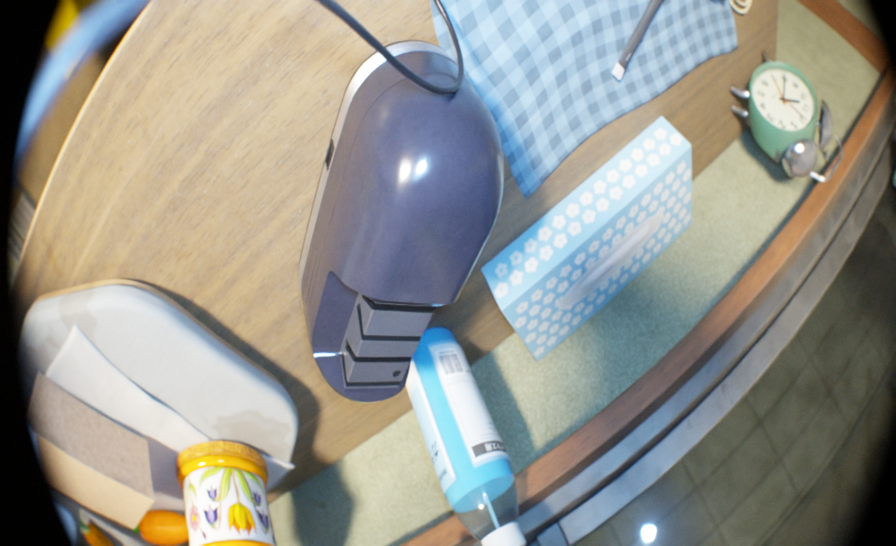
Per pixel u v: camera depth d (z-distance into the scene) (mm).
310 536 502
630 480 407
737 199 468
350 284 233
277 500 549
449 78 222
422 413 391
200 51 198
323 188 265
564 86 327
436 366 403
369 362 270
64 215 191
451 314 436
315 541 495
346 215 229
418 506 470
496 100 308
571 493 407
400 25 248
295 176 278
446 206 212
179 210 247
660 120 392
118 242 230
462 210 218
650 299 470
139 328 243
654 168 374
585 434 388
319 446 485
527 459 448
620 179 386
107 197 209
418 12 247
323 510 514
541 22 282
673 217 425
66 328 204
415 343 277
